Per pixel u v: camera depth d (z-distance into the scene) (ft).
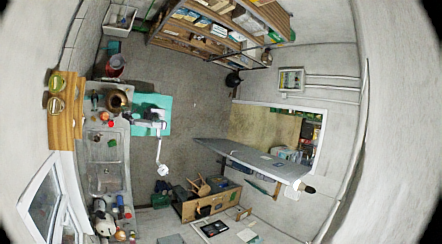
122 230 4.629
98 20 3.584
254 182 9.069
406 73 0.210
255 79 9.576
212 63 9.675
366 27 0.991
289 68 7.597
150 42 6.640
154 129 5.670
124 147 4.639
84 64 3.653
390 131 0.430
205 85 9.627
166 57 7.747
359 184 0.993
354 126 4.719
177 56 8.133
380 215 0.238
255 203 8.769
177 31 5.667
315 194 5.843
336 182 5.088
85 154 3.724
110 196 4.313
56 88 1.405
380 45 0.556
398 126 0.317
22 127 0.721
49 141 1.566
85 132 3.690
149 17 6.081
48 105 1.337
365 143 1.392
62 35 1.456
